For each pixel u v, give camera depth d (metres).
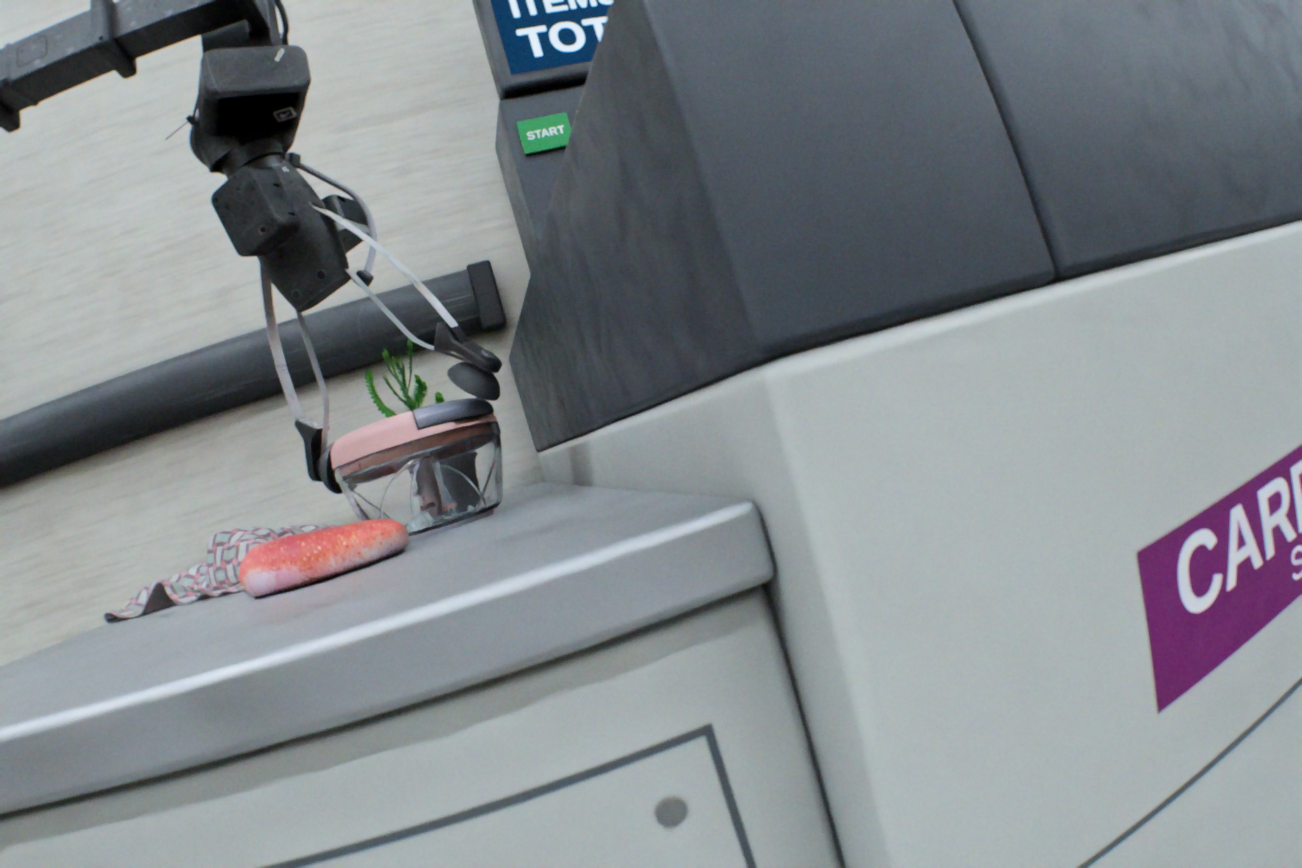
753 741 0.208
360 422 0.820
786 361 0.174
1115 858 0.196
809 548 0.178
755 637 0.210
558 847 0.192
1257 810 0.218
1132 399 0.202
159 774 0.159
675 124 0.177
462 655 0.180
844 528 0.174
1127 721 0.198
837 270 0.177
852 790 0.193
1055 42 0.203
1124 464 0.200
